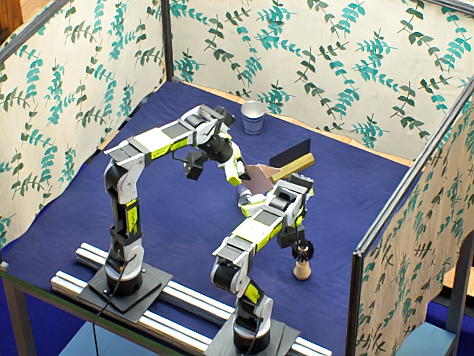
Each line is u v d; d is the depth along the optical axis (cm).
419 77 363.0
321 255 360.6
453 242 348.0
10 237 365.0
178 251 362.5
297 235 320.3
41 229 369.4
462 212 342.4
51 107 357.9
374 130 384.2
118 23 376.4
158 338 340.7
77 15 355.2
